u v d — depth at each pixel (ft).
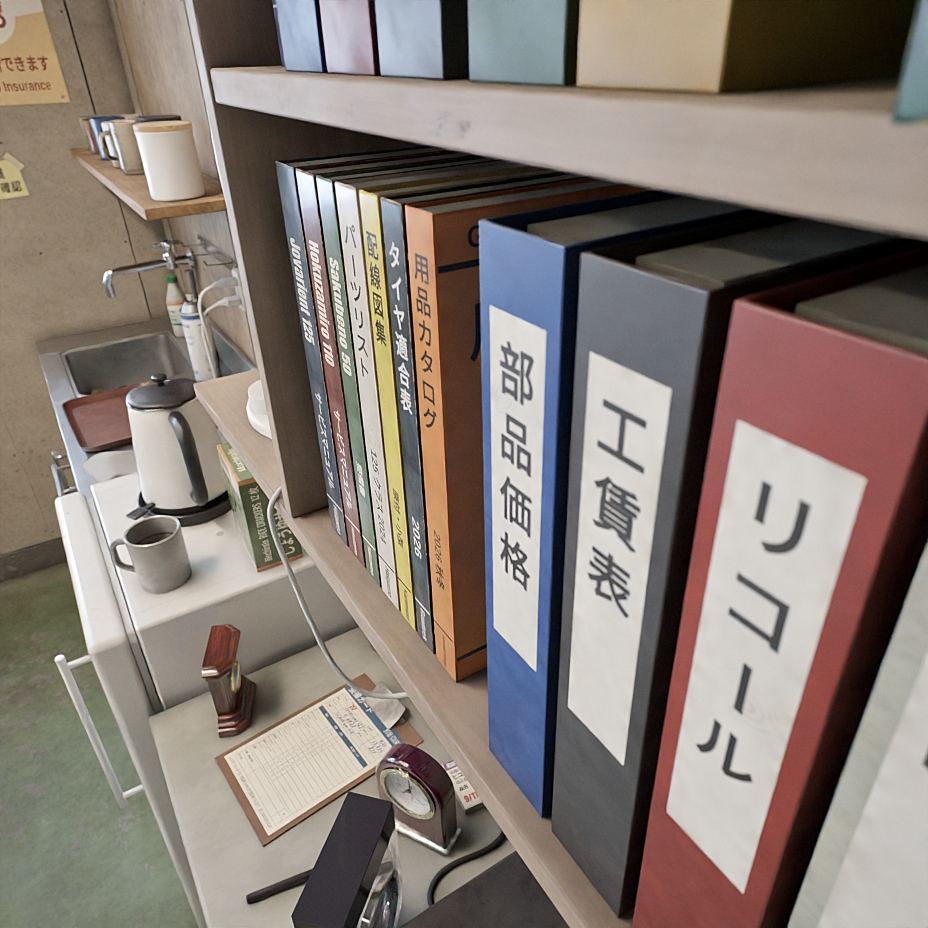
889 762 0.599
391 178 1.361
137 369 7.344
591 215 0.945
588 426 0.814
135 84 6.514
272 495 2.233
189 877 4.250
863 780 0.629
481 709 1.481
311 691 3.645
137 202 4.296
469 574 1.417
